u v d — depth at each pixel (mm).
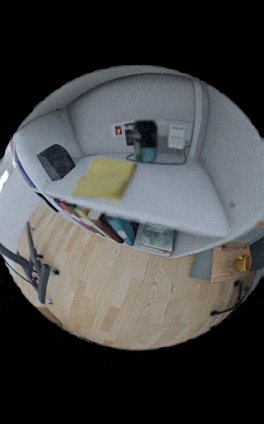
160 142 234
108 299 307
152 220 106
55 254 468
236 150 55
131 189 138
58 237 569
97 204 124
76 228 624
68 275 378
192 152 212
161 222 104
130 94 109
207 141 145
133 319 214
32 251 319
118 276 405
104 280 387
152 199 121
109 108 157
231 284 192
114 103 140
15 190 407
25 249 413
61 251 491
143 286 362
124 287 362
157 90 83
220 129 74
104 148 304
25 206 678
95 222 212
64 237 571
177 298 283
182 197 119
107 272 420
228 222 85
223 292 186
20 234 522
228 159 82
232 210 79
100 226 234
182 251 242
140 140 146
